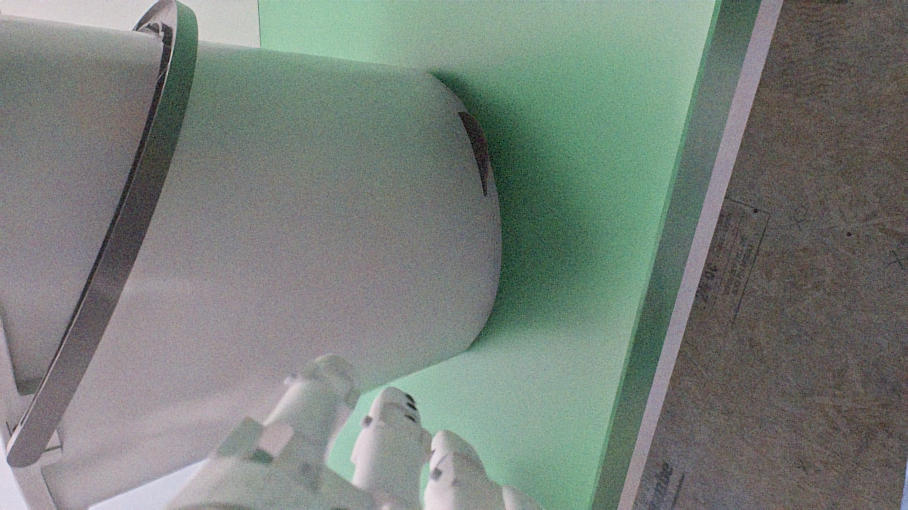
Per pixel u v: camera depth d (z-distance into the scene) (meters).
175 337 0.234
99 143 0.223
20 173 0.206
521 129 0.310
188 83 0.231
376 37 0.454
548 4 0.277
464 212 0.318
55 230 0.208
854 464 0.912
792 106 0.914
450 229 0.312
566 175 0.284
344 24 0.508
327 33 0.549
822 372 0.934
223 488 0.063
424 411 0.478
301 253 0.262
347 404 0.119
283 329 0.263
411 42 0.404
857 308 0.874
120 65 0.249
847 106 0.846
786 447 1.006
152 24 0.305
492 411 0.380
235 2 0.745
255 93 0.274
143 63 0.257
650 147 0.237
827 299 0.910
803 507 0.996
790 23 0.899
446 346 0.352
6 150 0.206
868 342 0.868
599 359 0.282
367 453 0.113
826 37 0.858
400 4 0.410
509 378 0.356
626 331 0.264
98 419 0.227
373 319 0.294
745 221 1.011
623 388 0.274
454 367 0.419
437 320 0.326
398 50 0.424
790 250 0.950
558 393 0.315
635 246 0.251
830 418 0.933
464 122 0.334
